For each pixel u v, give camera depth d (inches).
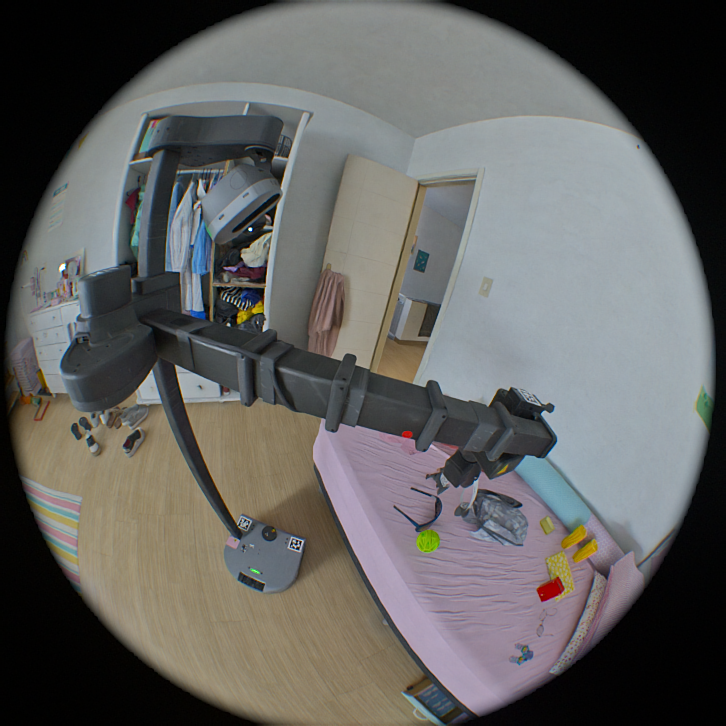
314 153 48.27
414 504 25.57
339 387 6.34
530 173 26.52
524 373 37.70
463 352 52.53
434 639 10.04
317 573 28.56
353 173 52.95
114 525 15.05
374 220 63.41
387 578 18.65
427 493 26.00
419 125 45.41
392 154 57.27
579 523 17.37
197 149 5.44
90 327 3.84
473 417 7.00
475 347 49.16
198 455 15.33
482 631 8.94
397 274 77.64
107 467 23.55
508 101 16.87
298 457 52.19
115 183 17.95
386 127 49.57
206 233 35.53
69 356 2.74
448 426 7.00
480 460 9.72
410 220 67.91
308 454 53.94
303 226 61.36
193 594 15.44
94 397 3.31
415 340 151.24
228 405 59.86
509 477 31.92
